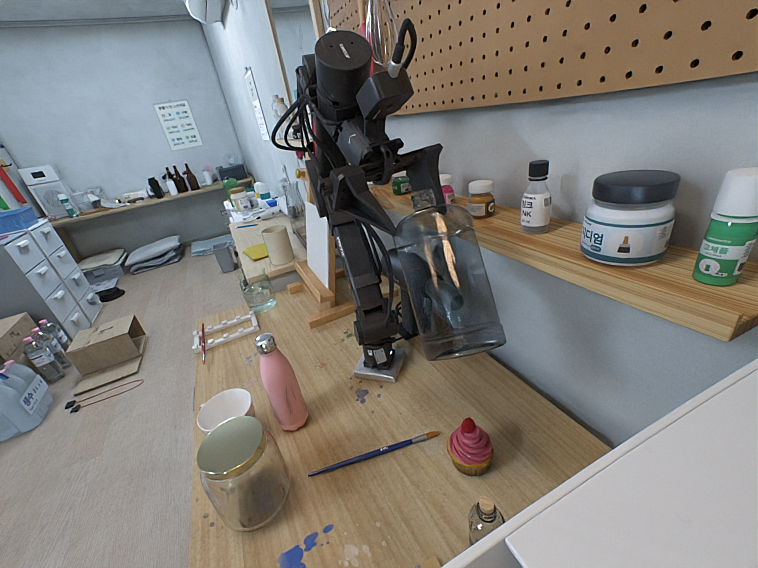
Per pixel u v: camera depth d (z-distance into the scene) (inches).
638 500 5.56
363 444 22.05
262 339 20.91
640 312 16.46
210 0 79.04
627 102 14.17
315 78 17.26
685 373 15.62
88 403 76.12
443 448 20.87
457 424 22.20
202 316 103.30
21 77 129.31
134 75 140.82
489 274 25.86
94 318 114.00
